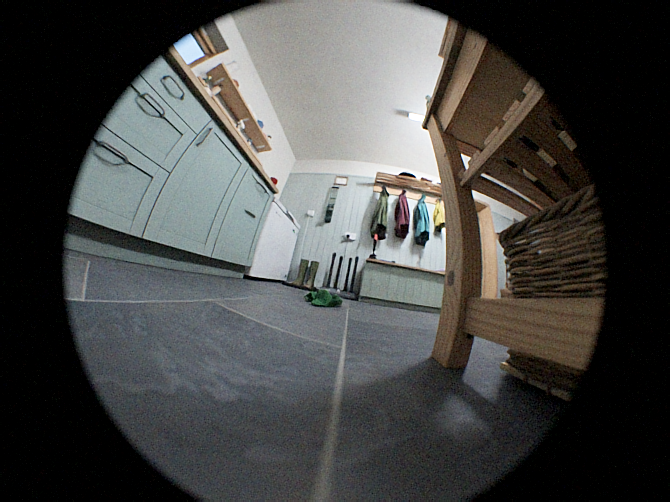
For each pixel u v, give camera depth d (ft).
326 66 2.320
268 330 0.861
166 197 1.150
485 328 0.480
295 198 6.791
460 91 0.499
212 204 2.009
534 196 0.516
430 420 0.268
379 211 5.496
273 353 0.602
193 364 0.312
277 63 2.104
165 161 0.943
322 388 0.433
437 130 0.966
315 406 0.335
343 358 0.719
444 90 0.690
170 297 0.704
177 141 0.977
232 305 1.126
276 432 0.209
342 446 0.200
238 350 0.522
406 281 4.299
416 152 5.217
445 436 0.191
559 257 0.216
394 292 4.286
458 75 0.421
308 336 0.938
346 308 2.635
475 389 0.374
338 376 0.537
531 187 0.479
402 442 0.204
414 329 1.629
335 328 1.260
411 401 0.377
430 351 0.900
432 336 1.339
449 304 0.777
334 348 0.829
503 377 0.393
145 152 0.631
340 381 0.501
